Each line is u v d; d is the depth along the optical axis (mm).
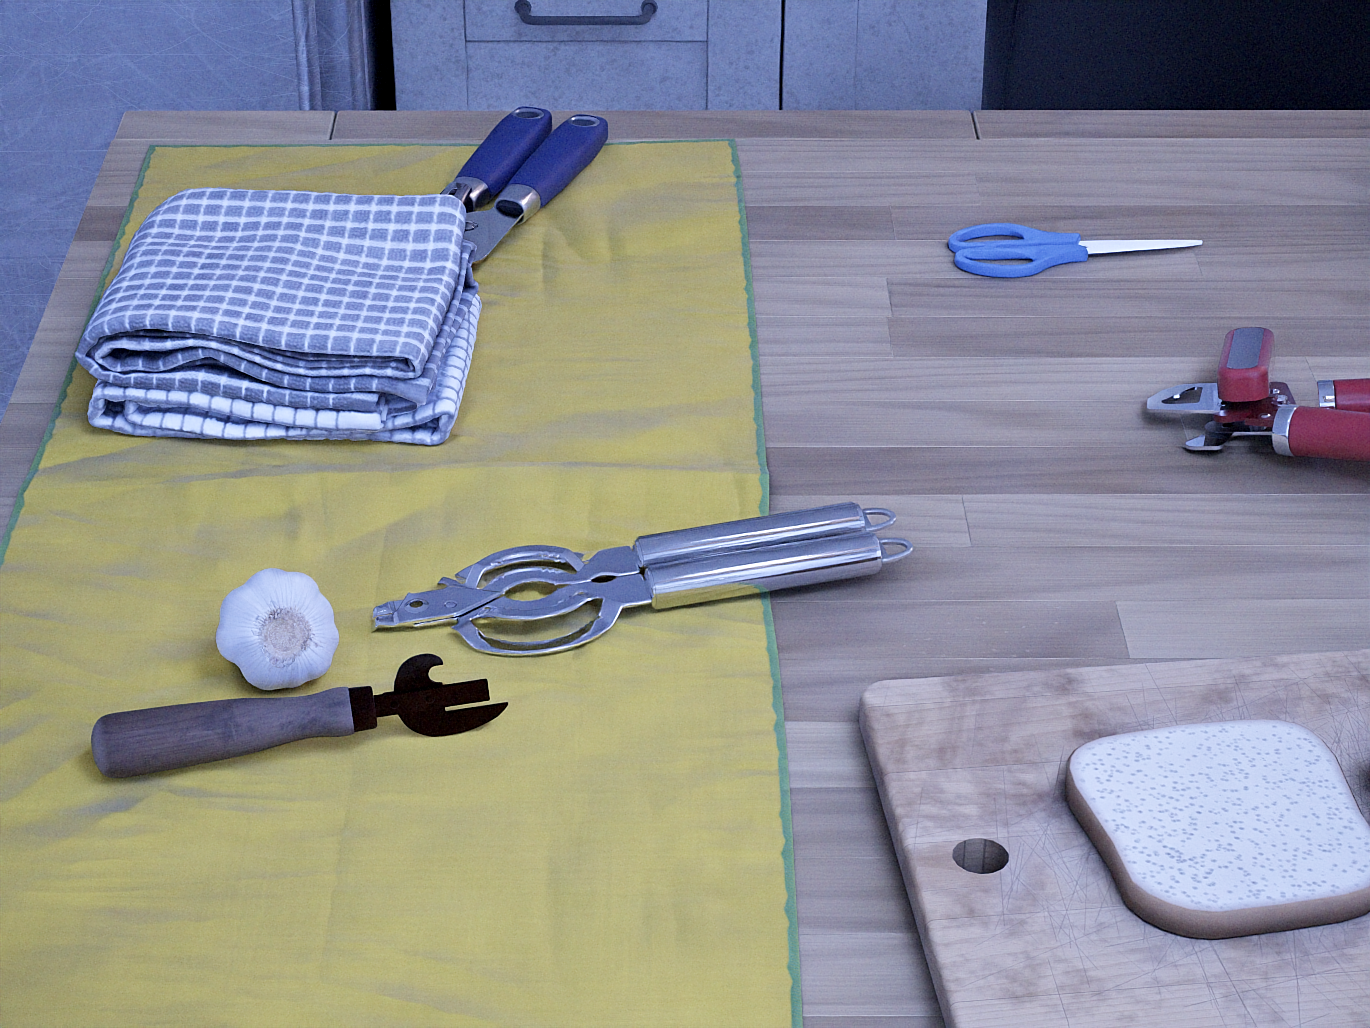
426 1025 1001
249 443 1351
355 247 1390
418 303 1346
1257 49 2104
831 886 1069
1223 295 1490
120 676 1184
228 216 1406
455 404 1345
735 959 1032
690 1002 1012
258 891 1064
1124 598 1240
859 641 1211
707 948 1037
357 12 2687
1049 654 1203
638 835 1094
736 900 1061
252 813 1105
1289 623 1224
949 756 1111
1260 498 1314
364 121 1679
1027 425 1371
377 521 1290
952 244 1529
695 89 2849
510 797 1114
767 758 1137
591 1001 1012
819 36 2812
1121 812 1060
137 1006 1008
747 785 1122
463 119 1682
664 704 1169
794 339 1446
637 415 1376
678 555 1239
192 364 1332
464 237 1515
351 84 2717
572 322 1459
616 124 1677
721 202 1583
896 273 1510
